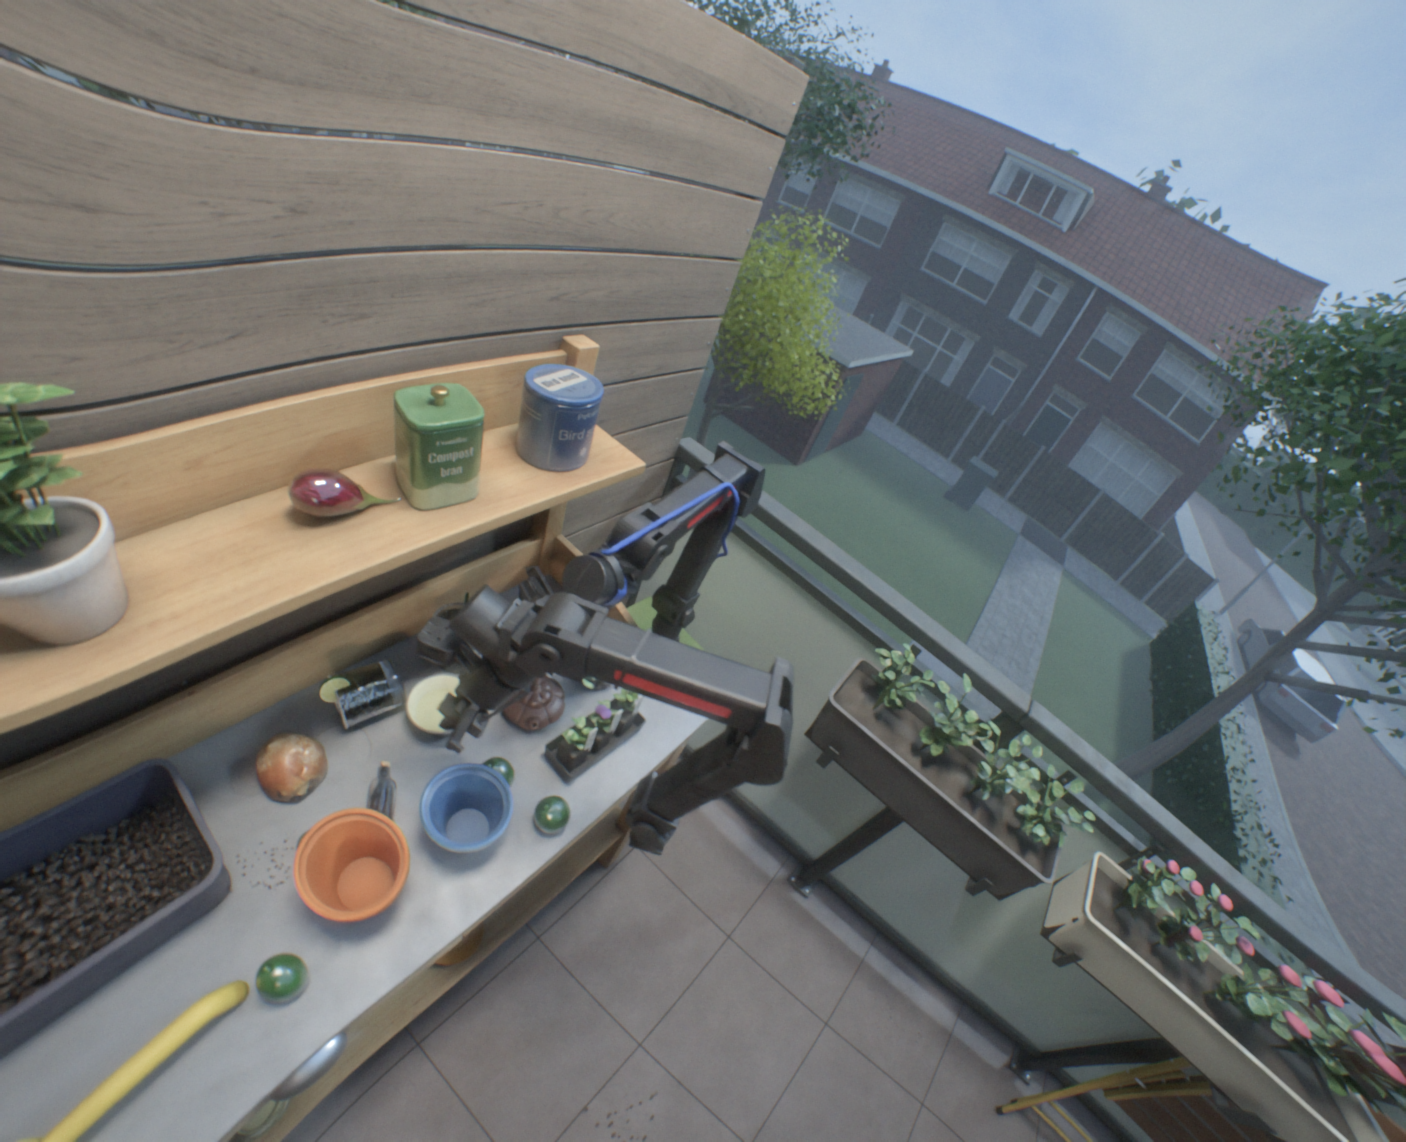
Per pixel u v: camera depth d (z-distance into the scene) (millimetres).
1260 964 842
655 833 713
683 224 856
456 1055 1067
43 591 322
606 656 526
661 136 700
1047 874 921
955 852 1021
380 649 880
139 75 304
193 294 404
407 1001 916
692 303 1015
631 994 1306
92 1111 384
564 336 828
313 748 684
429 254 575
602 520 1276
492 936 1071
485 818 745
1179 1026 802
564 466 774
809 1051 1304
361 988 537
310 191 430
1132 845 957
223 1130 419
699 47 628
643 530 706
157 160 330
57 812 470
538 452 751
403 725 807
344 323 549
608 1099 1096
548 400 698
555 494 739
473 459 634
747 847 1736
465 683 606
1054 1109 1301
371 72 396
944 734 1036
